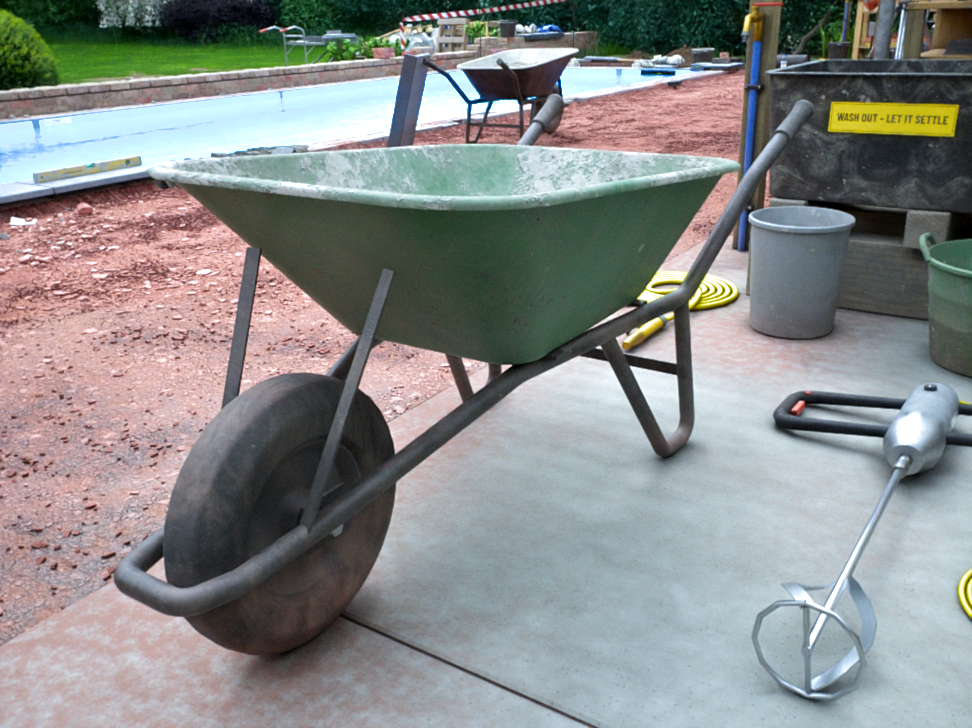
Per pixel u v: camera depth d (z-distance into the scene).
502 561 1.423
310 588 1.225
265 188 1.072
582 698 1.135
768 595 1.322
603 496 1.603
